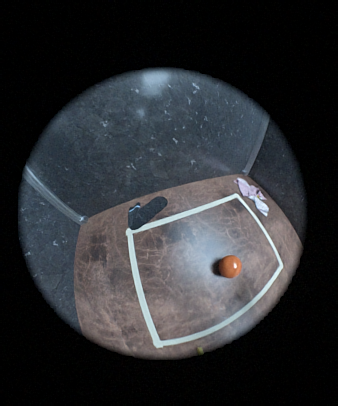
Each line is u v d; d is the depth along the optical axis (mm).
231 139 262
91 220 415
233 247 236
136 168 318
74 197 291
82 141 148
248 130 197
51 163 124
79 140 140
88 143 165
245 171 459
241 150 318
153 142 249
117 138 198
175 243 288
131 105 121
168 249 279
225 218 309
